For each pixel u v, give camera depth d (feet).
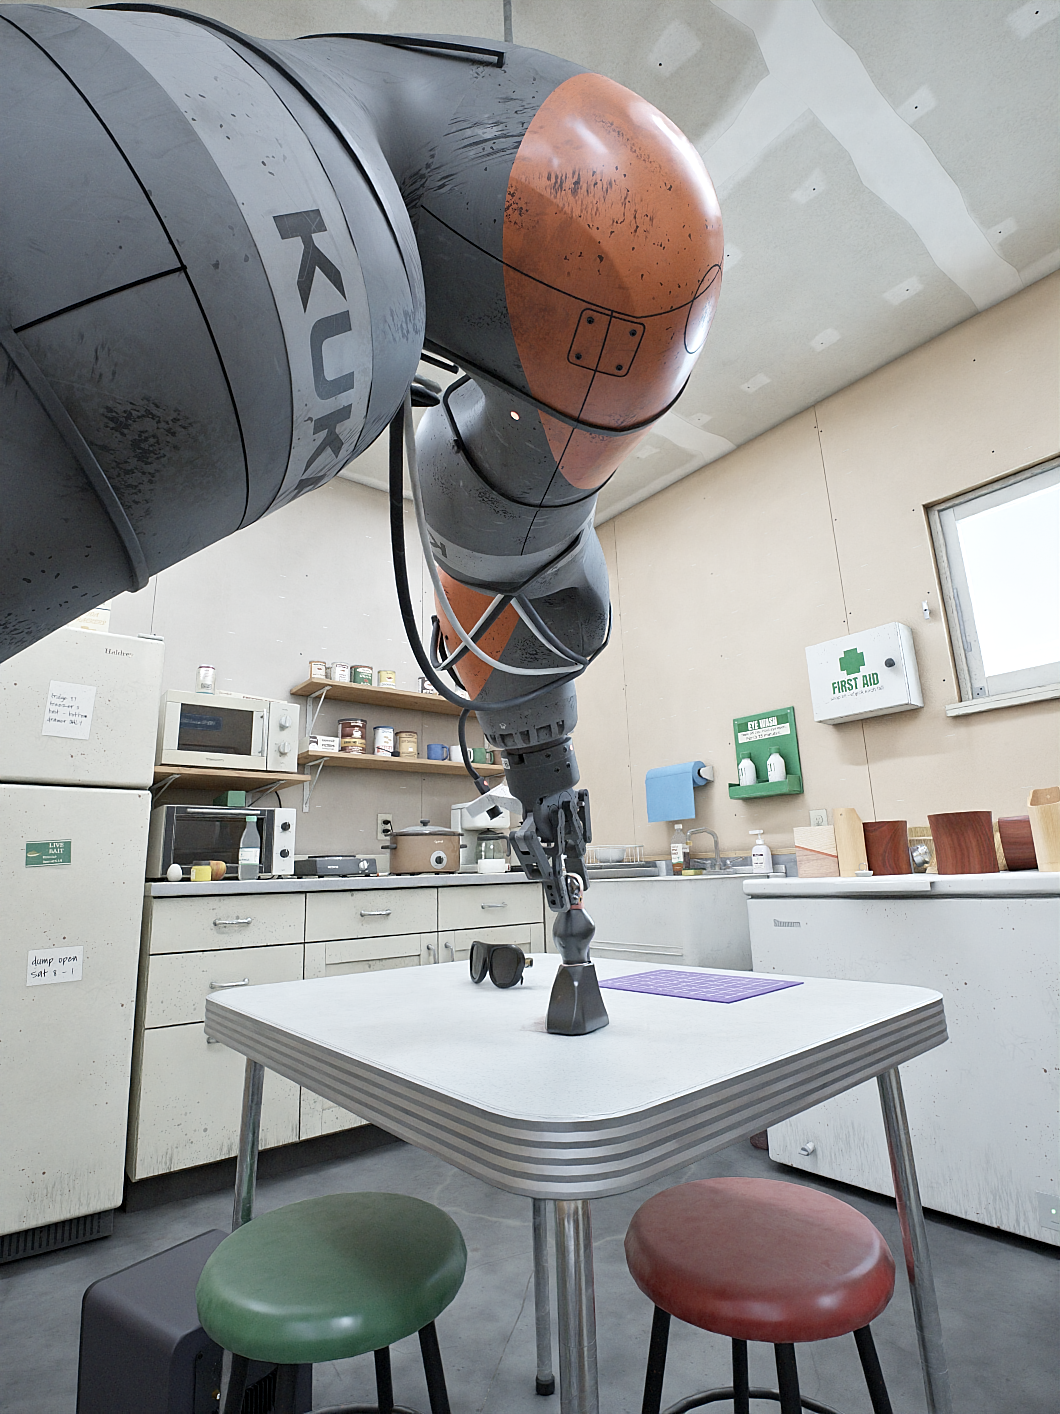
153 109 0.480
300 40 0.851
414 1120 1.801
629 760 11.831
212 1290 2.496
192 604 9.422
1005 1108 5.310
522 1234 5.738
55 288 0.462
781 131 6.037
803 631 9.558
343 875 9.382
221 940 6.939
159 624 9.108
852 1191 6.234
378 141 0.818
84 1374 3.334
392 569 11.520
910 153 6.236
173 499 0.581
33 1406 3.802
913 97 5.750
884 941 6.203
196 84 0.513
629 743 11.878
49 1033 5.612
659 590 11.753
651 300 0.957
